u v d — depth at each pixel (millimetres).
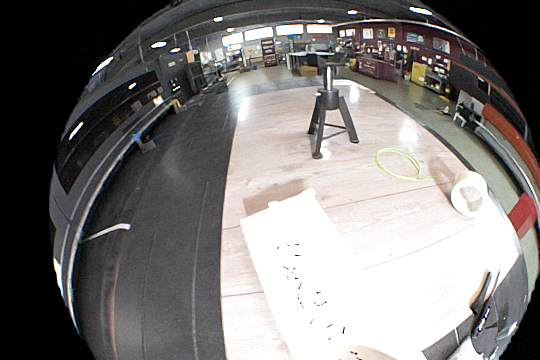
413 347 192
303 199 328
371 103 762
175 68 1031
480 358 104
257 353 220
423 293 245
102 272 309
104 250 361
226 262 322
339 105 427
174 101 1033
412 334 207
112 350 167
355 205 375
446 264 266
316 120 512
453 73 2077
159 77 841
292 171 460
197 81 1339
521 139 841
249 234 294
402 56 5254
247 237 280
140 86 1346
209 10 2685
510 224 271
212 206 416
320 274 283
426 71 4218
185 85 1299
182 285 297
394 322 183
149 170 613
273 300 223
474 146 2134
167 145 753
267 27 8526
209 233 368
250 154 532
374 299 207
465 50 1635
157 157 676
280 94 937
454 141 2184
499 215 300
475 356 120
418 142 520
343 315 239
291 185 428
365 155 480
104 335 181
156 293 284
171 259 334
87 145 620
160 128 981
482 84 1335
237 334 240
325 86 378
